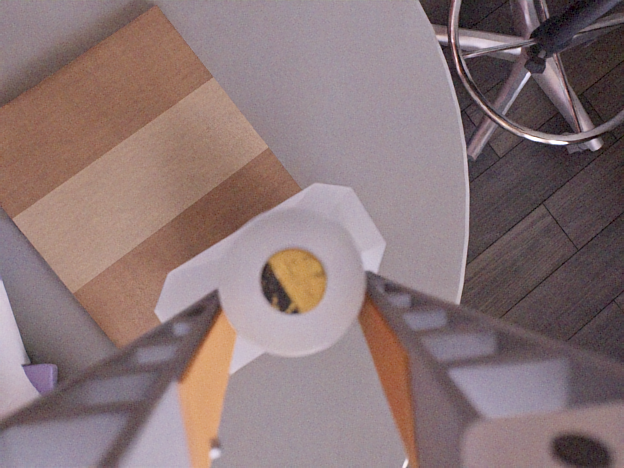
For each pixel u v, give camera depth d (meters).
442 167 0.273
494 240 1.166
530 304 1.167
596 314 1.189
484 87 1.188
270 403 0.252
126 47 0.250
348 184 0.265
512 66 1.076
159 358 0.079
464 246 0.270
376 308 0.087
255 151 0.255
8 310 0.222
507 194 1.178
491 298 1.155
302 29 0.267
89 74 0.247
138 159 0.247
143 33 0.252
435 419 0.053
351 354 0.259
